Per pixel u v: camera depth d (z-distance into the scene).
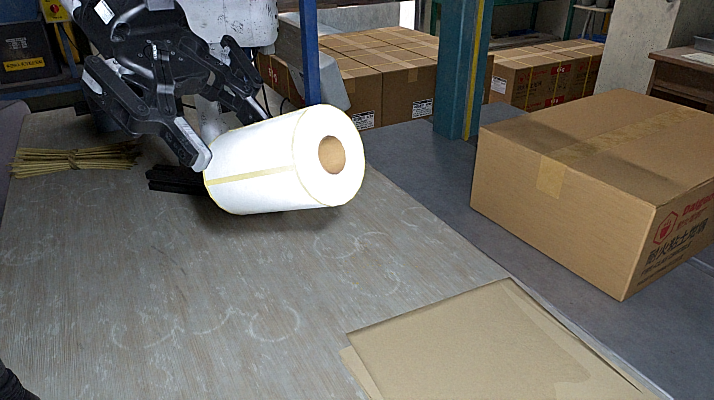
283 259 0.741
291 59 1.153
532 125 0.825
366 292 0.674
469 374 0.535
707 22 2.105
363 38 2.342
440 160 1.082
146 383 0.543
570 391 0.513
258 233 0.804
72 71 2.557
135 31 0.359
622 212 0.633
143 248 0.770
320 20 6.594
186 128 0.337
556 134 0.790
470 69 1.095
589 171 0.674
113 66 0.331
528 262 0.759
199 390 0.534
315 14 1.021
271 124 0.318
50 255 0.755
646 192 0.620
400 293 0.671
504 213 0.828
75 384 0.541
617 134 0.787
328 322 0.624
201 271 0.718
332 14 6.228
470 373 0.536
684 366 0.576
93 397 0.526
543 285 0.711
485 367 0.543
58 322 0.627
